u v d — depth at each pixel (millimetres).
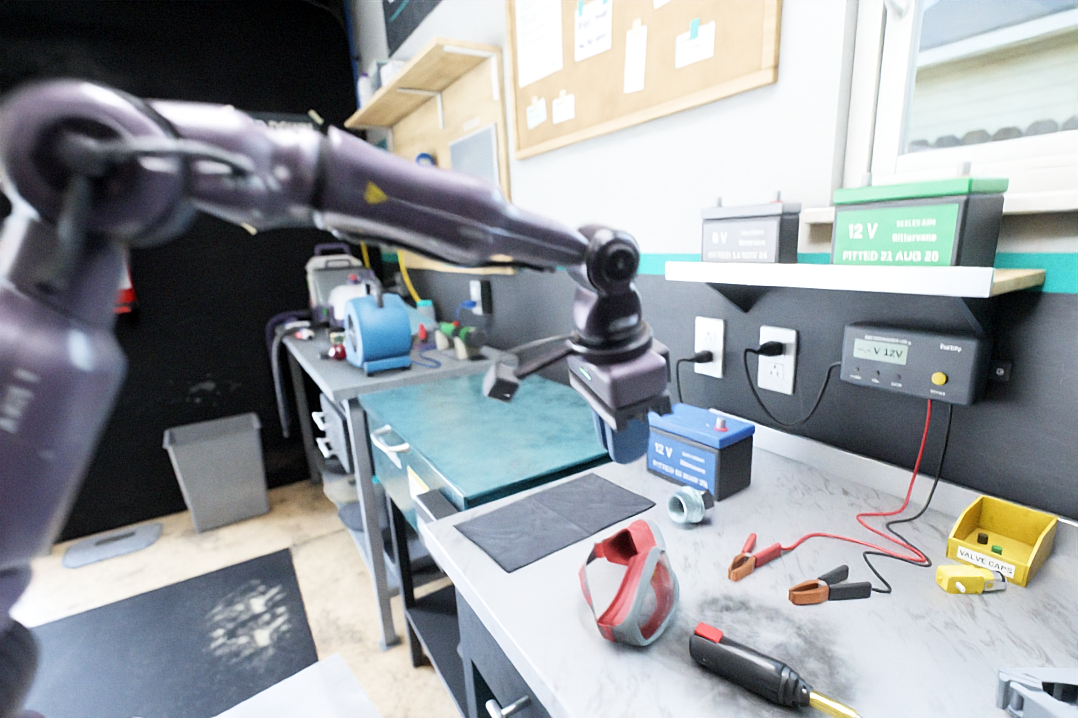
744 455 804
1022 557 622
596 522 743
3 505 253
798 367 896
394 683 1574
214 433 2638
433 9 1838
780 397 936
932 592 576
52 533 283
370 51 2504
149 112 253
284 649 1722
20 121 229
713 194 980
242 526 2514
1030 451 648
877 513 731
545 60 1324
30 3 2066
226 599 1983
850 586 567
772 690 442
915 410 752
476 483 877
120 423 2475
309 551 2281
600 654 512
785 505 770
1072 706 427
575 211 1353
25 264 249
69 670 1676
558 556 673
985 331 645
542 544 696
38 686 1619
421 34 1970
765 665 450
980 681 463
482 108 1636
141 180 248
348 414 1506
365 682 1582
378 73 2075
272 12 2487
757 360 963
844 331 818
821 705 425
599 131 1192
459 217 334
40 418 253
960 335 658
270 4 2477
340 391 1449
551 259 380
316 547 2309
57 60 2136
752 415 995
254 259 2640
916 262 597
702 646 482
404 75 1672
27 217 248
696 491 722
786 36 813
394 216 320
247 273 2635
